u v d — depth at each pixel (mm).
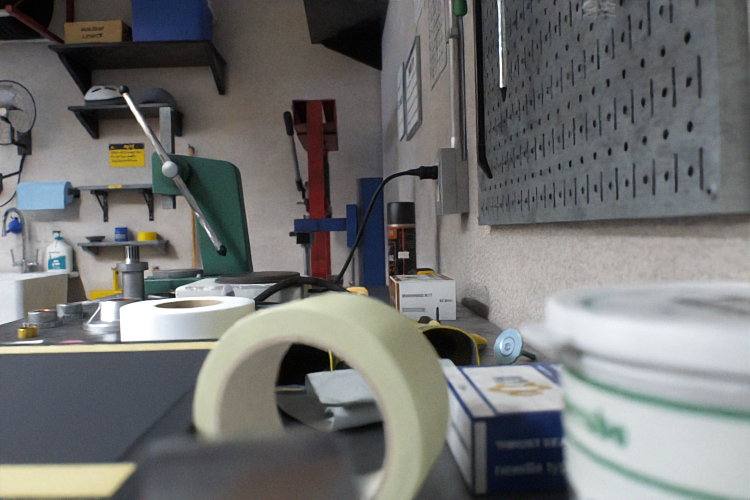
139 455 208
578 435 156
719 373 119
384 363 219
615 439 140
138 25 2793
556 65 518
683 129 324
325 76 3186
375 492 221
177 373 333
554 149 531
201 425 247
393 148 2506
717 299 176
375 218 1739
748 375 115
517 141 645
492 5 732
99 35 2817
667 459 128
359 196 1750
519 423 285
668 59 336
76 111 2893
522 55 616
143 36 2797
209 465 87
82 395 288
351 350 222
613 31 444
